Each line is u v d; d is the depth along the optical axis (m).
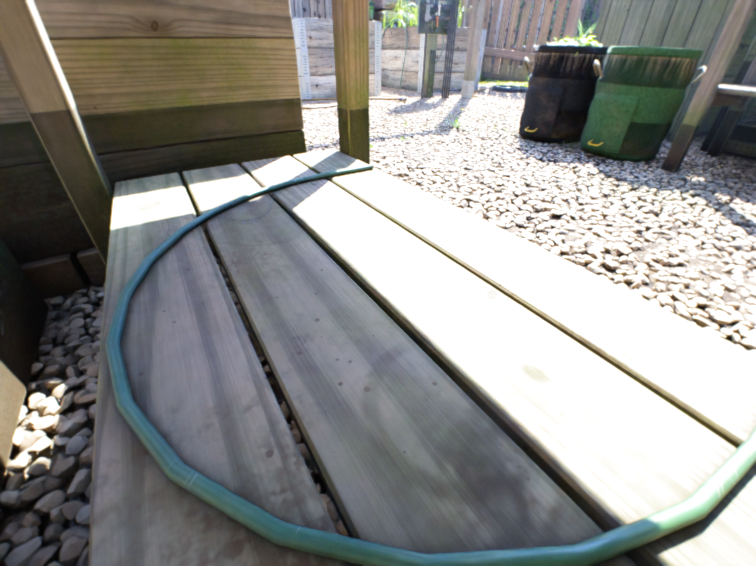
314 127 1.755
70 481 0.325
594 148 1.321
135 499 0.141
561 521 0.136
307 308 0.249
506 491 0.146
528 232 0.769
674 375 0.199
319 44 2.625
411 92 3.334
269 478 0.150
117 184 0.477
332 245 0.329
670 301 0.550
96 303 0.561
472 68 2.847
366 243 0.333
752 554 0.124
